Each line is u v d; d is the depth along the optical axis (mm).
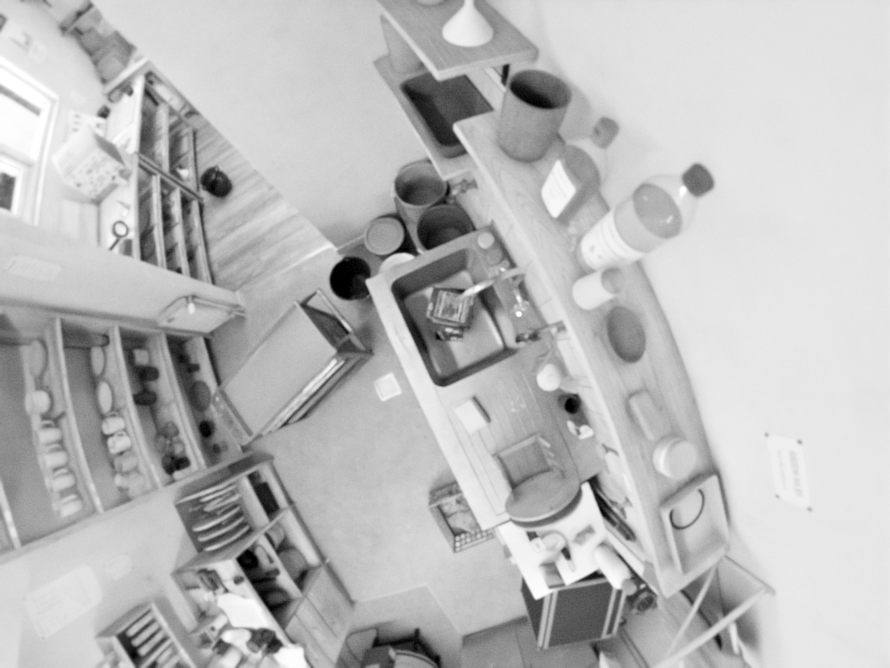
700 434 454
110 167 1228
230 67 594
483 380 1166
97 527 848
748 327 303
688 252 367
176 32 418
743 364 329
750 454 346
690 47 197
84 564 702
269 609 1361
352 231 1962
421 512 1972
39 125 989
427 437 2025
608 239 377
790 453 265
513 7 387
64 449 746
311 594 1509
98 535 833
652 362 470
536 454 1137
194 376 1940
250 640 1007
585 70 357
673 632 530
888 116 83
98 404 1113
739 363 337
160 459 1442
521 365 1168
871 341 146
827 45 94
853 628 156
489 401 1165
